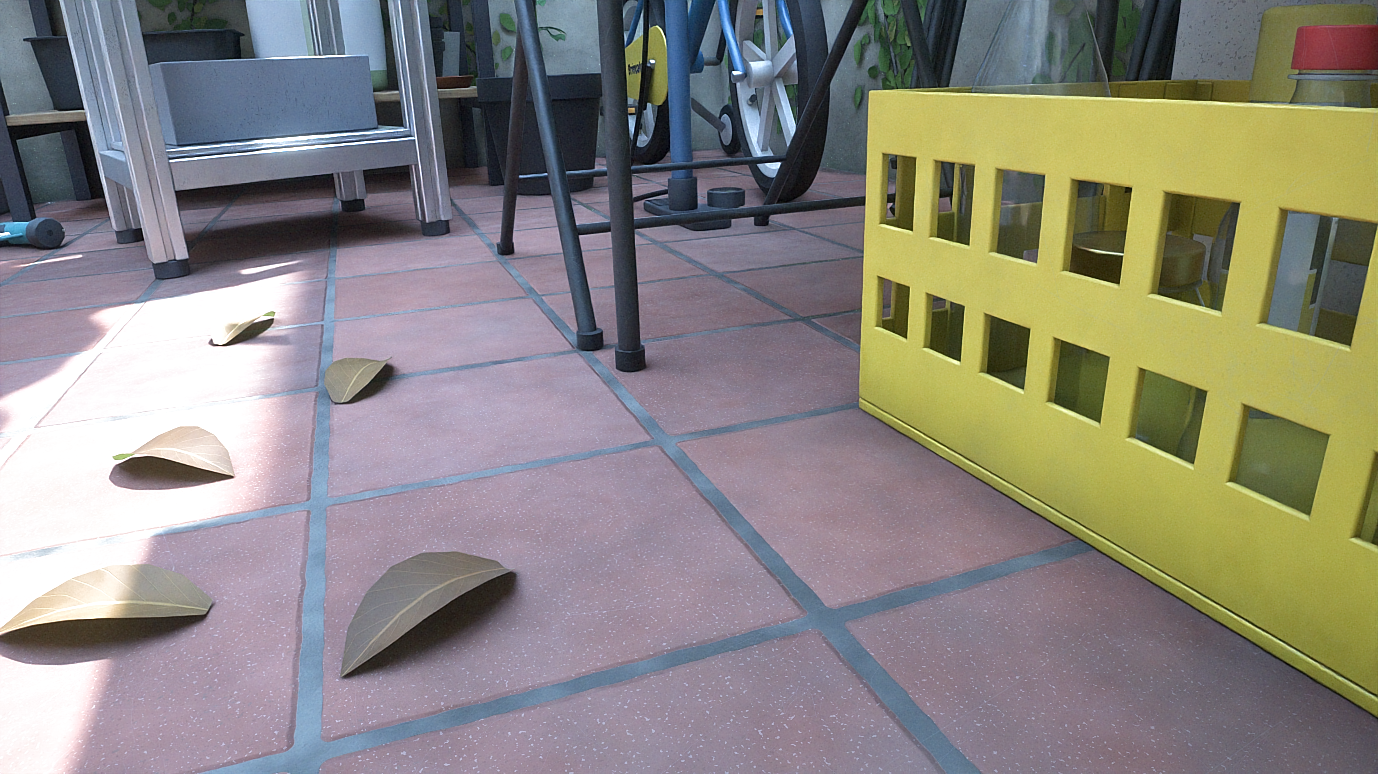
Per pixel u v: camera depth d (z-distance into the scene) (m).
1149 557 0.369
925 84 0.868
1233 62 0.724
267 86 1.112
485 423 0.568
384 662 0.338
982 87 0.529
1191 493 0.344
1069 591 0.368
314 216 1.465
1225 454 0.327
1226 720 0.292
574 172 1.016
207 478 0.502
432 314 0.831
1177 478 0.349
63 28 1.767
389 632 0.341
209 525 0.448
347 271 1.032
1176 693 0.306
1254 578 0.324
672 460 0.506
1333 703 0.296
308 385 0.650
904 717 0.301
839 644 0.341
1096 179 0.363
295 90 1.135
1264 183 0.296
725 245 1.099
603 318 0.797
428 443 0.540
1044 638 0.339
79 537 0.439
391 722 0.306
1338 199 0.274
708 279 0.928
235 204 1.660
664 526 0.433
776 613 0.361
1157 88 0.584
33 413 0.613
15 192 1.470
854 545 0.410
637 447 0.525
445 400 0.611
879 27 1.600
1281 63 0.457
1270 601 0.319
